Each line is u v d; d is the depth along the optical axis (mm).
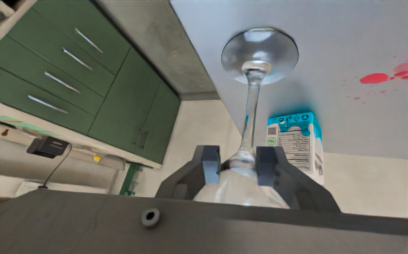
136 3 1093
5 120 869
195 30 148
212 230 52
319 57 147
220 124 1641
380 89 165
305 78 173
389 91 165
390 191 997
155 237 52
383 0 102
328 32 126
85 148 1154
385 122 212
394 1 101
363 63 143
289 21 124
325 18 118
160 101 1643
